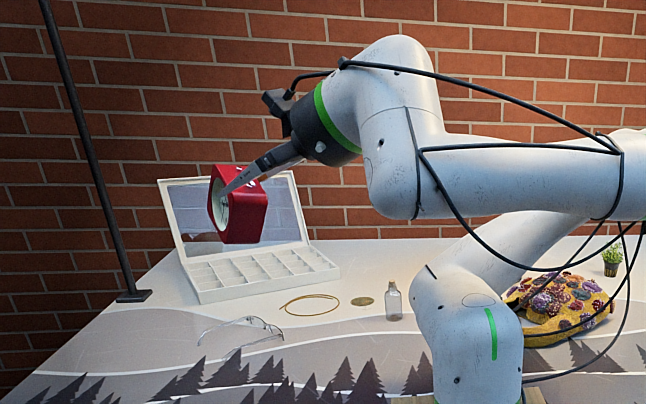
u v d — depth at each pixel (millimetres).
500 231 899
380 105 614
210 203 874
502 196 658
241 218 829
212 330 1190
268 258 1525
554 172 677
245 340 1156
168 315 1245
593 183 695
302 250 1630
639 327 1308
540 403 973
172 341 1137
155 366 1045
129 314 1240
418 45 652
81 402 929
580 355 1167
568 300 1254
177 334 1165
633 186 711
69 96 1104
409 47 639
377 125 611
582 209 723
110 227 1230
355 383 1025
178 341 1138
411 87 624
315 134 689
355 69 638
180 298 1333
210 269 1442
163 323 1208
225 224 877
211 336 1165
